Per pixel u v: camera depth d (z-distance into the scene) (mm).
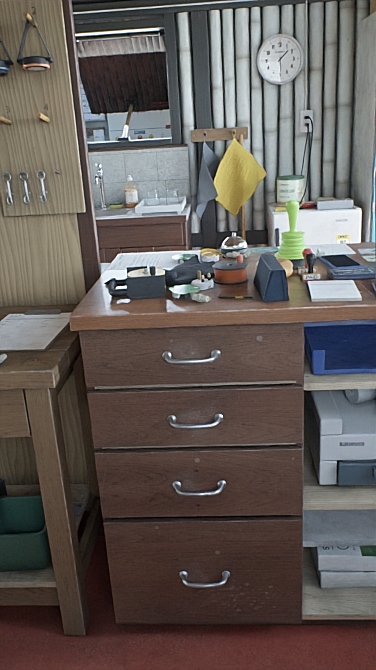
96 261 1817
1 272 1845
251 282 1475
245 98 3504
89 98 3912
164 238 3301
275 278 1292
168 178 3658
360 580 1660
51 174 1724
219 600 1568
